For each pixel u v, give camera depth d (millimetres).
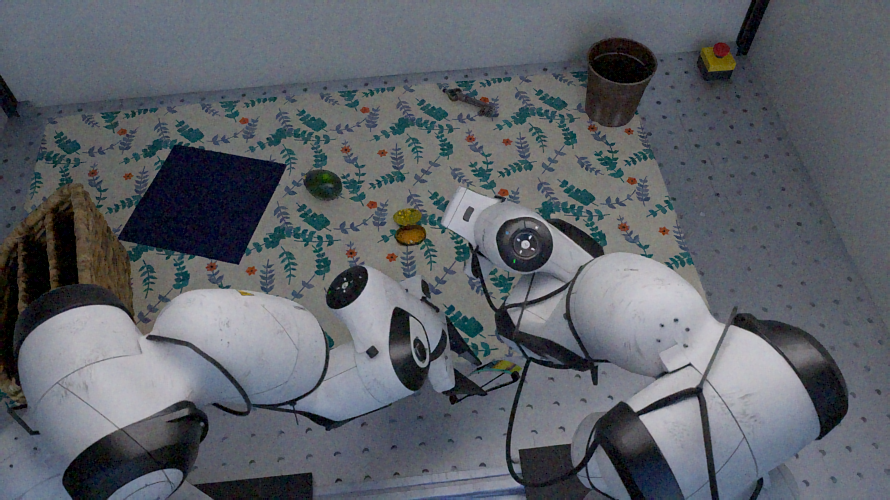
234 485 1249
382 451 1329
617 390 1390
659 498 585
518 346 936
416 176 1692
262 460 1321
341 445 1336
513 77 1874
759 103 1817
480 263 1098
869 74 1433
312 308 1497
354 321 933
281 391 714
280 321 698
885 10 1366
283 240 1594
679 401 599
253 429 1354
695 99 1826
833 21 1531
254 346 661
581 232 969
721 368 605
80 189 1353
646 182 1675
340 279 970
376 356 915
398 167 1707
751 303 1494
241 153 1737
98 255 1347
